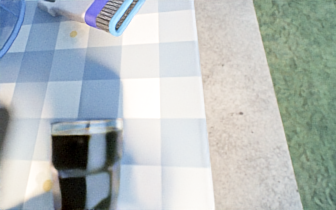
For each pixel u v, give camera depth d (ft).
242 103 3.009
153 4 0.944
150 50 0.855
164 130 0.721
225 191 2.638
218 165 2.763
